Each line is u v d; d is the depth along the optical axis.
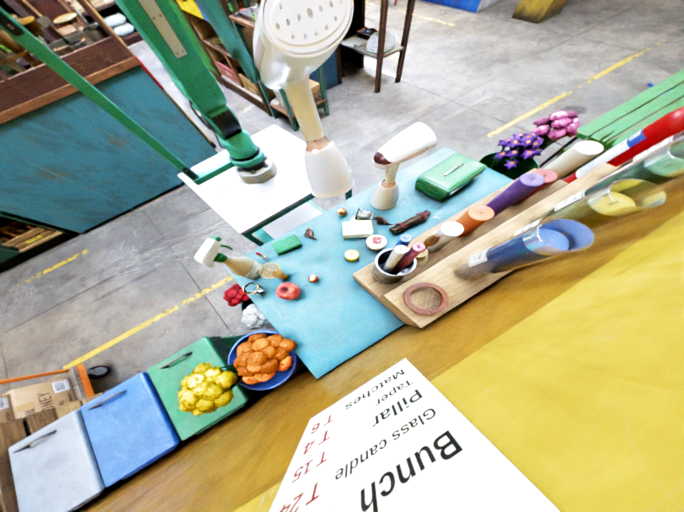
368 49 1.828
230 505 0.191
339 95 2.137
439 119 1.844
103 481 0.617
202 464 0.376
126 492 0.536
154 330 1.411
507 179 0.646
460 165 0.596
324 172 0.335
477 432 0.115
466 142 1.710
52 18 1.654
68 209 1.589
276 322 0.562
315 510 0.128
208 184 0.781
